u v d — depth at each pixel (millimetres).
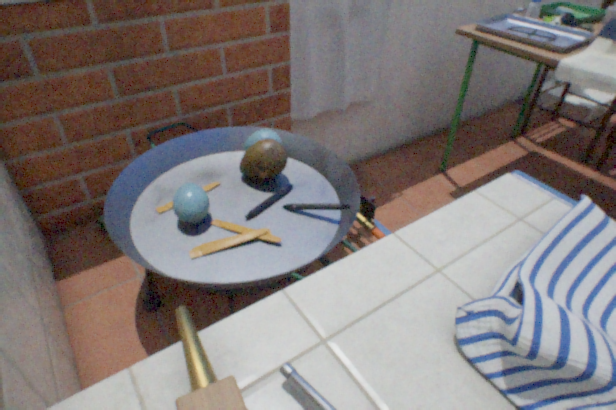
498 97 2751
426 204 1964
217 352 343
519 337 295
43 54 676
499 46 1608
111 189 663
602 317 365
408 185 2084
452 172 2187
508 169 2223
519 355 312
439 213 495
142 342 659
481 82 2531
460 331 345
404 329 365
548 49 1522
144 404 307
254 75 930
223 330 360
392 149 2361
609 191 2080
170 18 760
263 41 897
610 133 2464
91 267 783
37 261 663
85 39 699
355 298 391
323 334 359
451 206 506
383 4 1657
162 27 761
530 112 2439
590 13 1942
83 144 791
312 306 383
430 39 2051
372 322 370
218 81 886
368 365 337
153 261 601
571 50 1529
